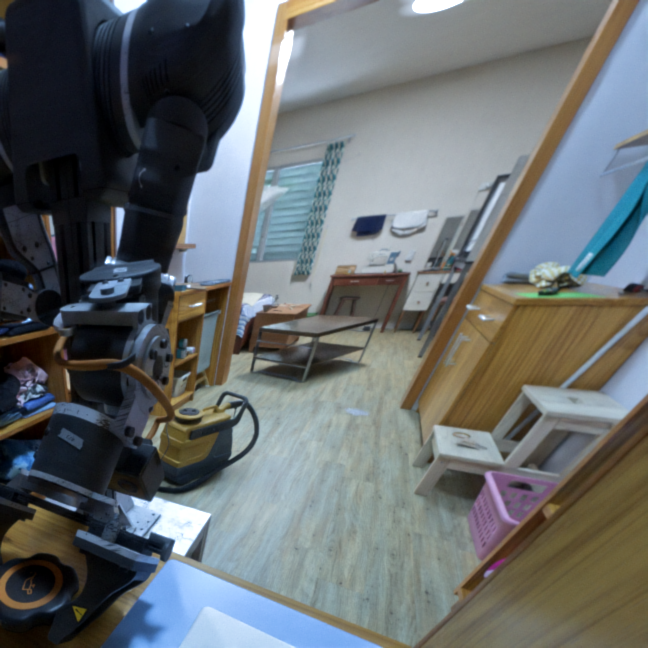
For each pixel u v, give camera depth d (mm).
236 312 2944
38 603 222
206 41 290
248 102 2221
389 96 4227
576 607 116
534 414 1583
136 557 180
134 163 423
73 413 209
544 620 127
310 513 1605
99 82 348
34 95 374
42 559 255
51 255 556
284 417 2577
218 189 2539
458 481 1770
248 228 2553
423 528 1485
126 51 325
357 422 2441
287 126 4828
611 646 100
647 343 1320
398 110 4245
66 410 212
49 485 219
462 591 1086
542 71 3620
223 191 2529
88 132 366
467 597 179
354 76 3913
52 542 310
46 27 338
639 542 104
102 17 342
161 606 227
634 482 114
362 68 3752
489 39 3354
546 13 3020
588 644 107
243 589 236
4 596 228
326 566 1329
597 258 1380
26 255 544
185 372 2846
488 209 3722
